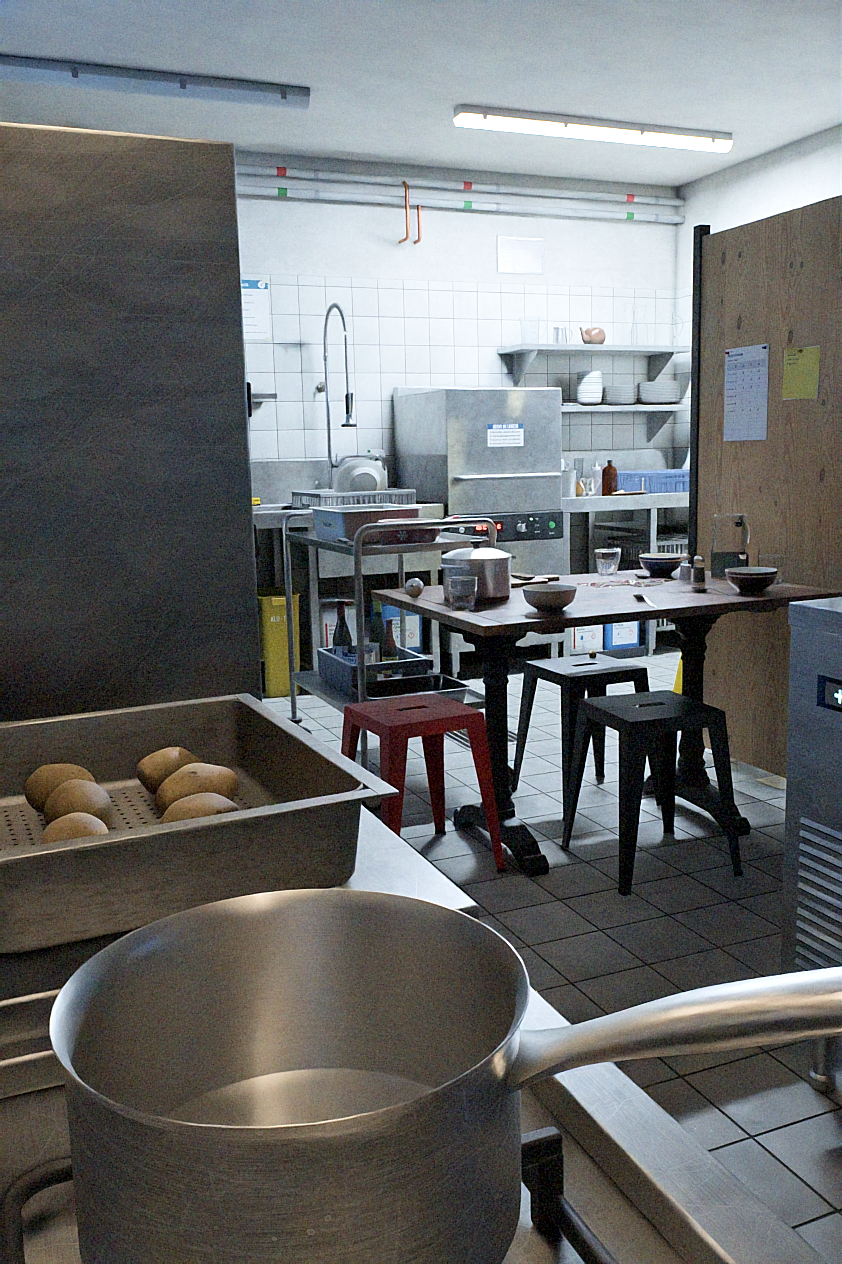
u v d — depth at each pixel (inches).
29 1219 17.97
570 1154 19.27
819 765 72.37
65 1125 20.48
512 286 243.22
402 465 231.82
